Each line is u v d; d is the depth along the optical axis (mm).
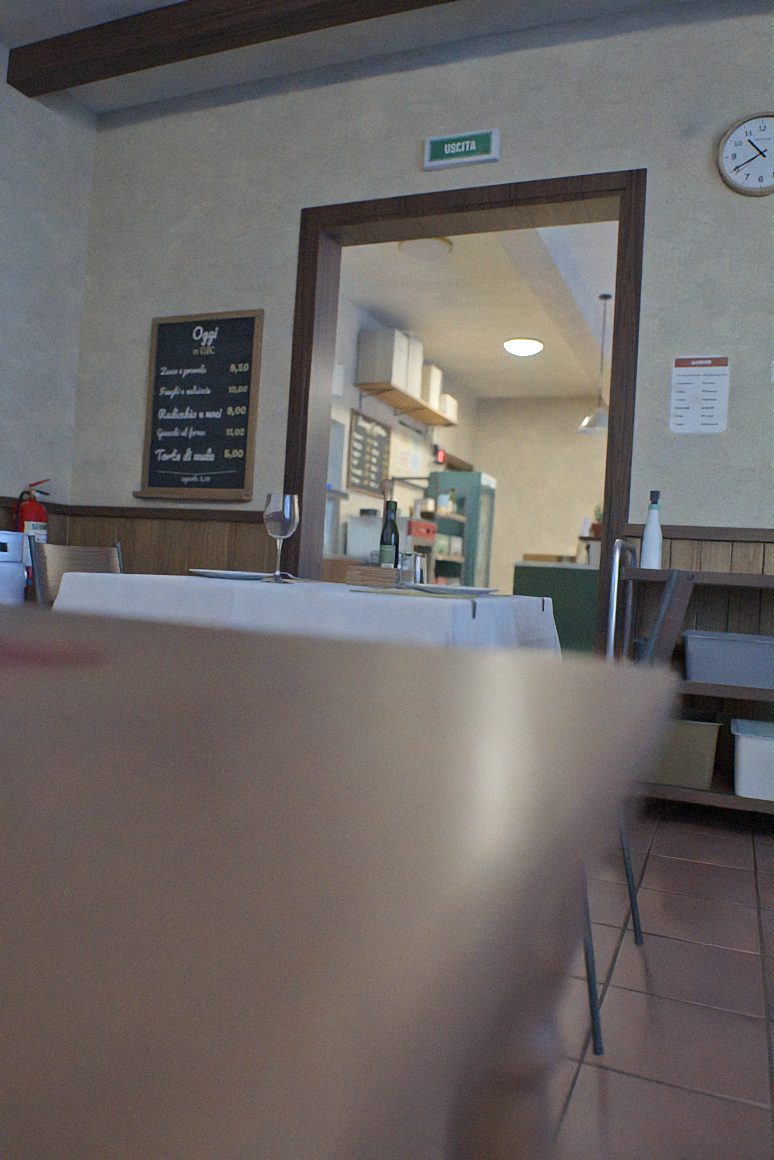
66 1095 64
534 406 10306
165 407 3981
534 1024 409
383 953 93
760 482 2984
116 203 4143
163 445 3982
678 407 3096
